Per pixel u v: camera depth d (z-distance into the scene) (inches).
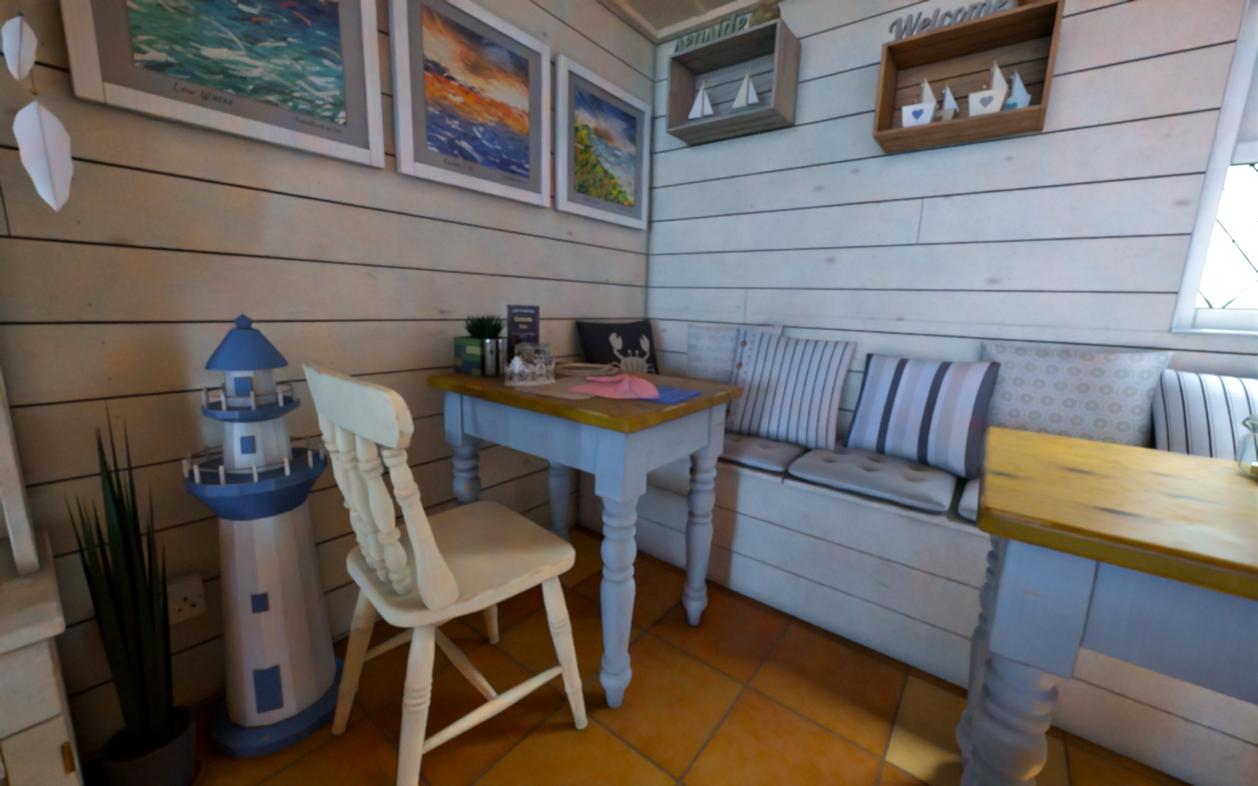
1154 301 51.21
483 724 44.28
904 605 53.03
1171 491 25.97
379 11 49.07
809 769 41.06
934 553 50.60
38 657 26.40
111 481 34.41
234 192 42.01
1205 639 20.25
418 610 32.90
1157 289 50.97
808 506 58.34
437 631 46.18
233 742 40.32
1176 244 49.77
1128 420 49.61
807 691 49.42
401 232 53.77
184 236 39.88
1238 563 18.52
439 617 33.52
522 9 62.07
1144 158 50.41
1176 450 46.14
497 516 47.21
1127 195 51.47
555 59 67.04
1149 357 50.06
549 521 78.76
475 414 52.93
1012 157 56.82
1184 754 40.84
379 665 50.87
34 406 34.88
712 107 78.32
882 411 62.39
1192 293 52.88
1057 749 43.79
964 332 61.75
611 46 75.42
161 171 38.35
